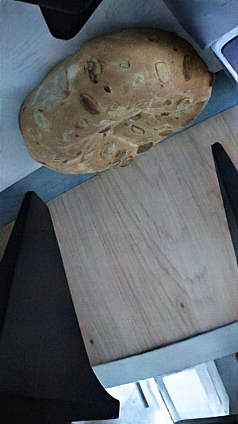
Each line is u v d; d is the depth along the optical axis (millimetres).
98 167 156
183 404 817
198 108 134
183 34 119
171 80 104
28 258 100
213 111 220
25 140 122
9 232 363
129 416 598
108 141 151
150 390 589
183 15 63
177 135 304
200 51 136
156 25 108
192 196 296
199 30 65
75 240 333
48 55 102
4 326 81
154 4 96
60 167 139
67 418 100
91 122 108
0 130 135
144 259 308
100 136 145
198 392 807
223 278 282
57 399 96
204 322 285
